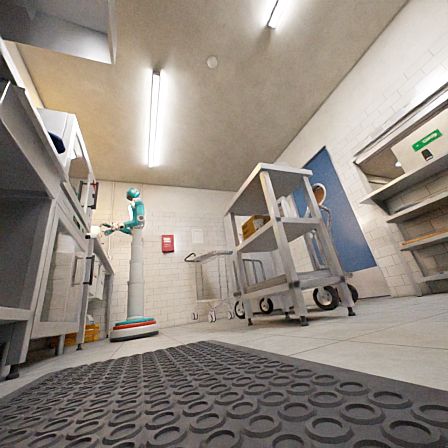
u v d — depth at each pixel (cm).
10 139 63.9
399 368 29.6
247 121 292.2
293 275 98.2
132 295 189.9
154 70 216.4
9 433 25.5
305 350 48.0
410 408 18.7
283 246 103.3
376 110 217.9
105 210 343.5
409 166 290.1
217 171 386.7
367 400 21.0
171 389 33.4
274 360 40.1
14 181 83.7
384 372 29.0
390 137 204.5
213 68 222.6
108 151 306.9
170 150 322.2
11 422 29.3
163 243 346.8
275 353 48.7
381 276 215.3
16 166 76.8
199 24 187.2
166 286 327.8
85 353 116.4
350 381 25.5
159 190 395.0
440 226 170.4
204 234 389.9
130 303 187.4
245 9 182.2
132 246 211.0
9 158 73.0
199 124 285.6
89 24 160.0
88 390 39.2
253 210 169.8
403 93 195.5
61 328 112.7
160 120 271.5
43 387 47.1
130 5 170.0
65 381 50.6
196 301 318.9
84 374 54.2
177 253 356.3
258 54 216.3
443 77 169.0
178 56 207.9
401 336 47.5
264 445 16.8
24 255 91.3
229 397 27.0
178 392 30.8
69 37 150.4
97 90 226.7
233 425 20.3
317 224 121.2
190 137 304.2
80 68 205.6
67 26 154.3
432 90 173.4
